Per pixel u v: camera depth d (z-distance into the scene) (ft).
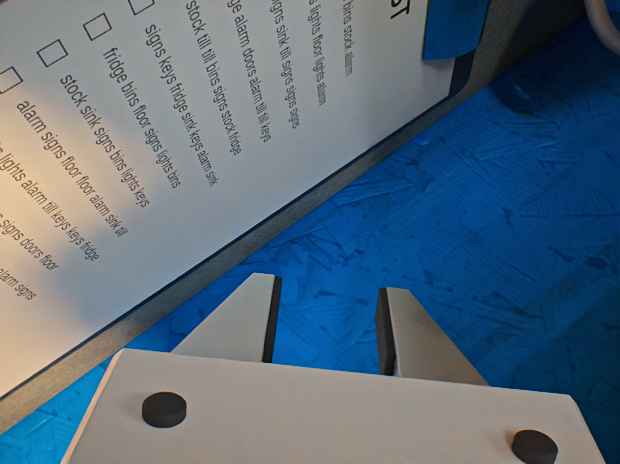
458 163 1.454
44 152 0.817
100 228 1.004
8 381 1.186
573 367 1.295
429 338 0.564
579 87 1.480
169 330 1.407
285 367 0.369
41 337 1.140
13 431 1.375
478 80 1.450
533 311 1.337
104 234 1.022
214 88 0.917
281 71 0.978
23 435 1.370
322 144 1.217
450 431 0.337
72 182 0.889
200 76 0.882
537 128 1.460
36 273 0.994
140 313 1.328
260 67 0.942
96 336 1.266
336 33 0.989
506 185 1.427
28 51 0.694
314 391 0.354
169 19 0.776
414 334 0.567
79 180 0.894
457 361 0.538
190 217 1.135
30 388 1.290
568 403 0.367
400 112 1.307
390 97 1.237
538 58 1.514
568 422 0.353
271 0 0.853
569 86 1.483
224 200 1.159
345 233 1.432
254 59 0.921
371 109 1.228
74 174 0.879
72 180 0.886
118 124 0.857
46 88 0.745
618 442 1.244
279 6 0.871
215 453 0.307
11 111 0.740
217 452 0.307
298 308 1.391
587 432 0.347
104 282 1.127
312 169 1.267
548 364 1.302
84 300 1.133
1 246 0.901
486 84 1.492
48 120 0.782
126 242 1.075
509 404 0.361
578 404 1.272
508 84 1.501
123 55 0.775
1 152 0.776
